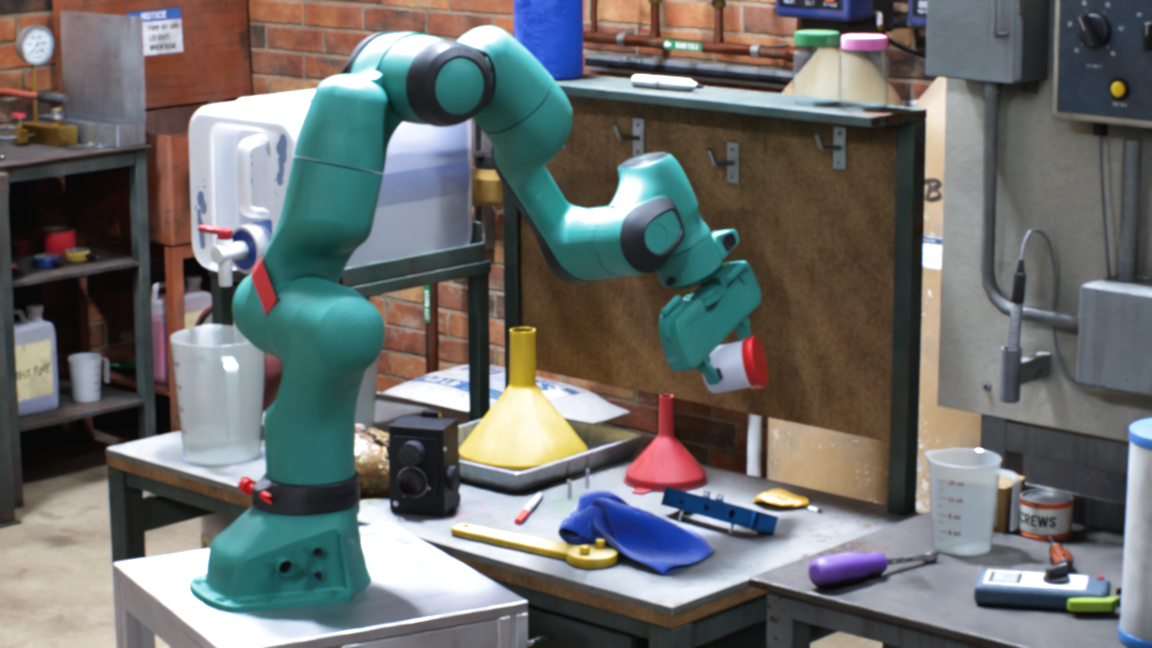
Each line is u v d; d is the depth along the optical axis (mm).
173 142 6571
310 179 2967
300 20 7201
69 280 7093
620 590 3168
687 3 6217
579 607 3220
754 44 5897
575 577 3222
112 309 7223
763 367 3412
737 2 6110
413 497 3483
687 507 3455
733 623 3210
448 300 6958
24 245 6641
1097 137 3139
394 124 3029
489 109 3087
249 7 7346
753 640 3312
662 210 3247
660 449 3642
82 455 6895
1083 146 3156
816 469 5637
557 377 6719
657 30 6096
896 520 3469
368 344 2931
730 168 3614
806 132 3514
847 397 3536
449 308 6961
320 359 2922
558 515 3502
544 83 3106
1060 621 2848
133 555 3881
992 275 3230
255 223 3832
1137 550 2730
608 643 3190
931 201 5299
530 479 3617
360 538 3080
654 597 3140
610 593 3170
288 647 2872
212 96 7262
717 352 3396
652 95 3553
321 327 2911
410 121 3033
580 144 3808
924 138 3399
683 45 6032
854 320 3507
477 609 2989
